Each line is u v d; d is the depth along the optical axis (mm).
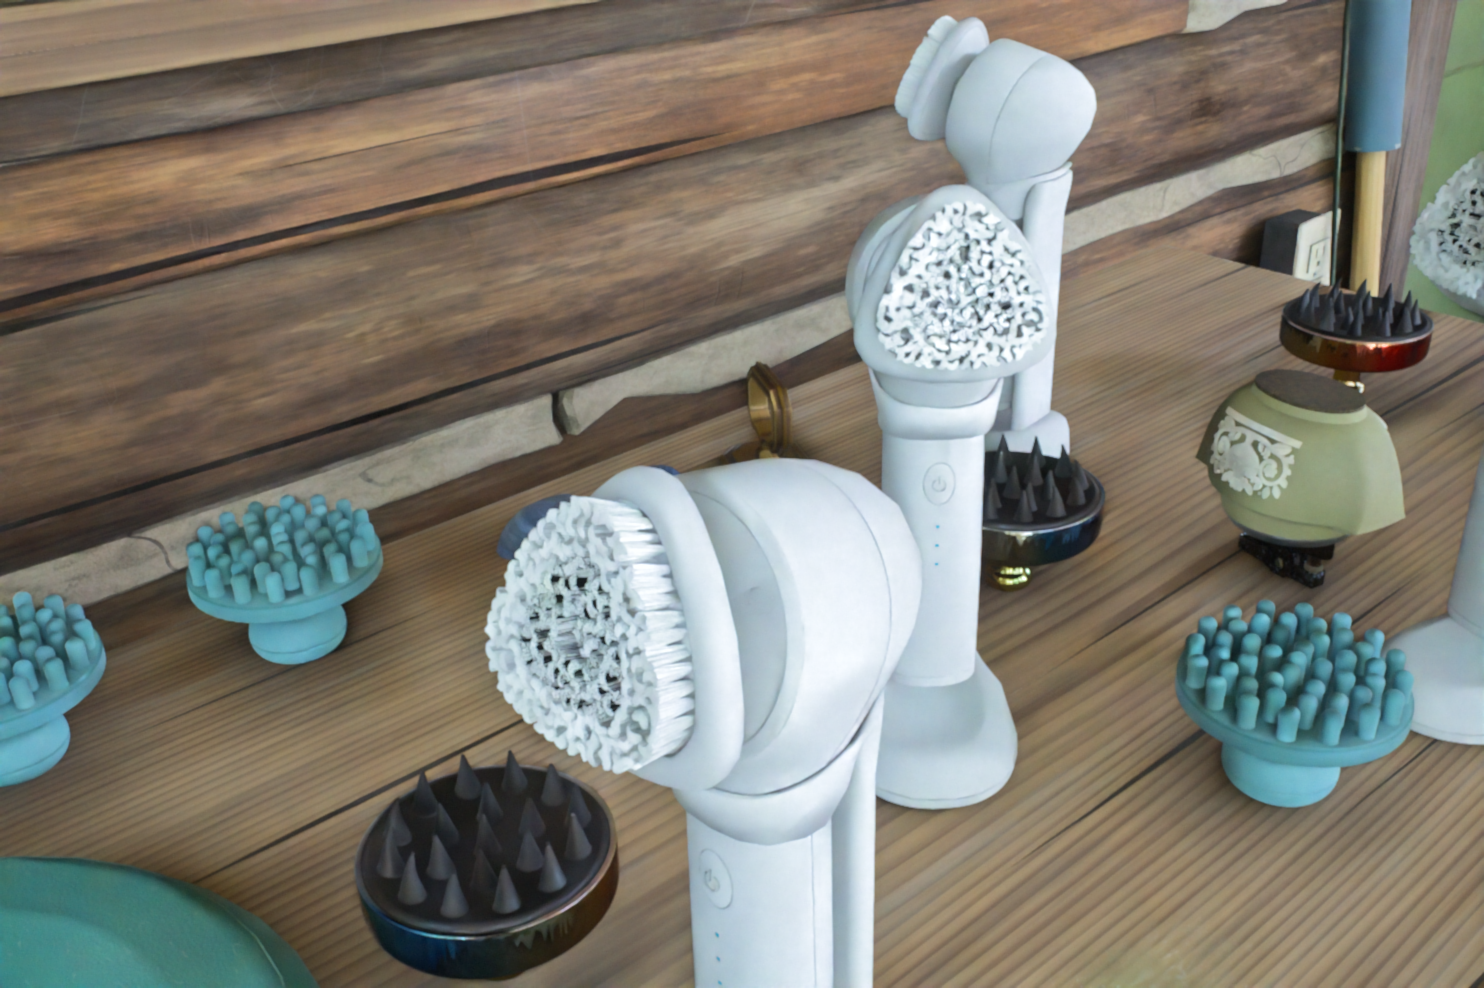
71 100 648
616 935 486
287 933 491
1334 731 490
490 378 908
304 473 876
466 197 859
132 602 819
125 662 639
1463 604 572
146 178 732
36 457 733
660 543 277
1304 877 501
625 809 542
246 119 705
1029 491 637
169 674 630
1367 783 544
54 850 531
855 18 1018
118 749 584
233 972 436
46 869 478
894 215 472
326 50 718
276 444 824
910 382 485
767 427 778
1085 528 631
